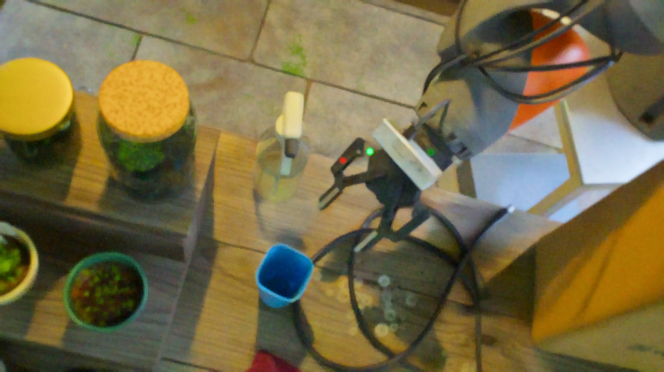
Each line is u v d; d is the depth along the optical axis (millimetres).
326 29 2128
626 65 1165
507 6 725
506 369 951
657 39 658
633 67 1150
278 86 2018
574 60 770
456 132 792
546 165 1791
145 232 768
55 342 775
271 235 961
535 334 957
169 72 649
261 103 1986
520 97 695
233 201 970
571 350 946
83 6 1997
